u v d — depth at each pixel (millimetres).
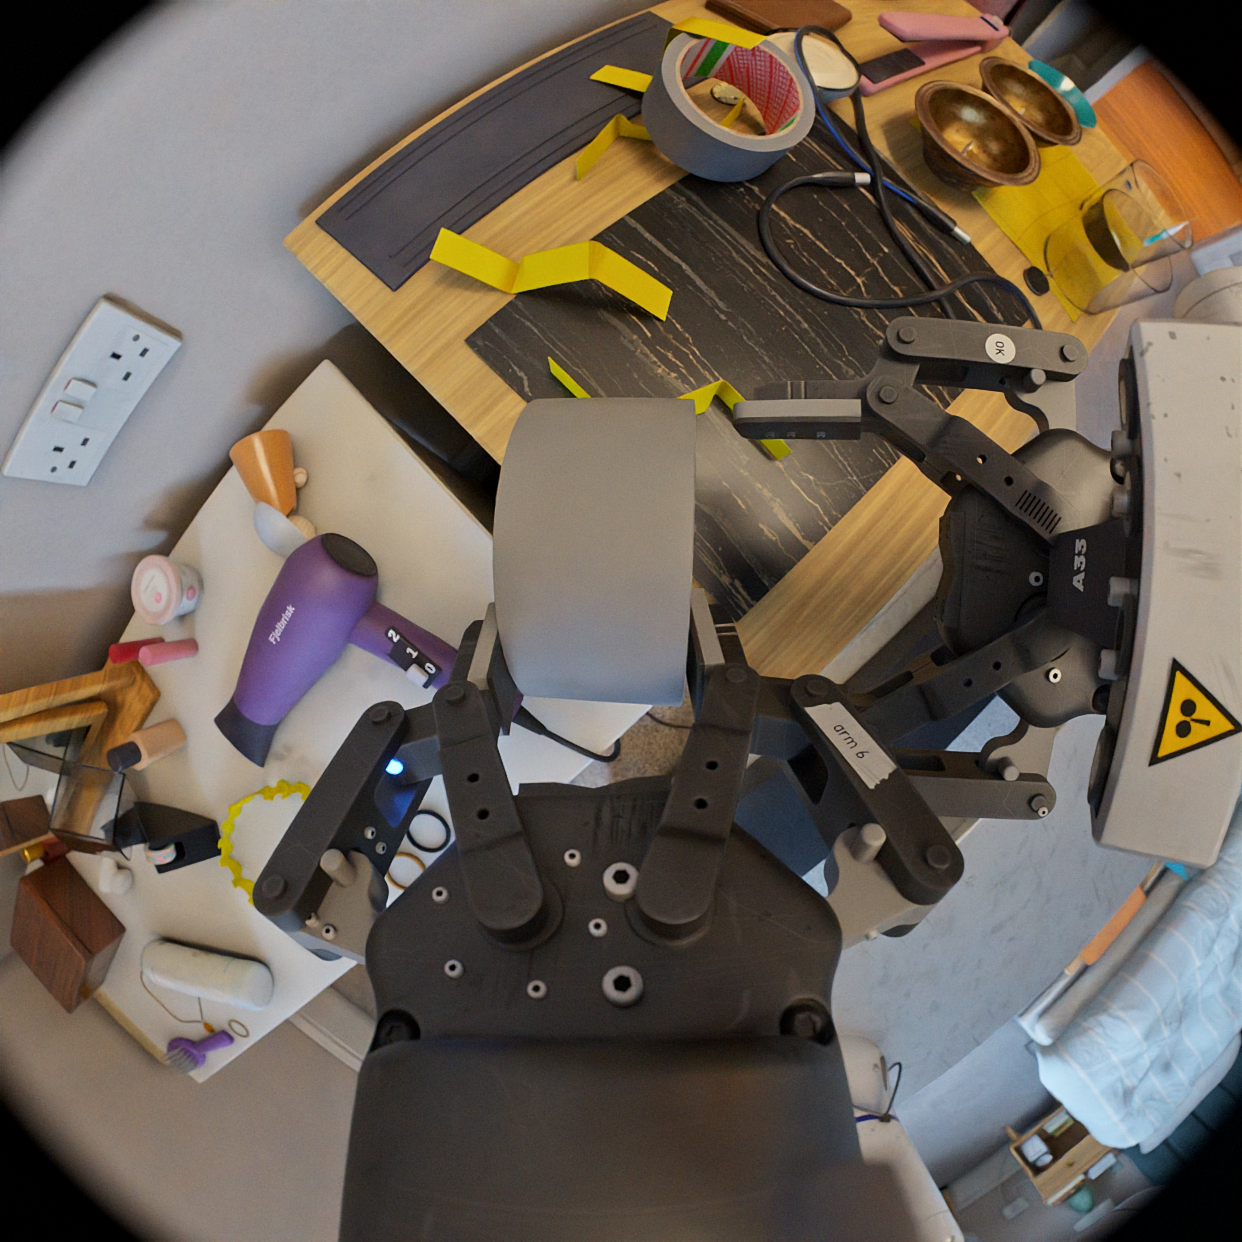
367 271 268
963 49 244
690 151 239
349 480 425
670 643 132
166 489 383
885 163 270
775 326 282
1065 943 488
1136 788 58
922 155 272
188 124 147
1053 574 105
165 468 363
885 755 99
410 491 429
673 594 125
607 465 126
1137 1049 700
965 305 284
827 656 306
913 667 144
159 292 229
